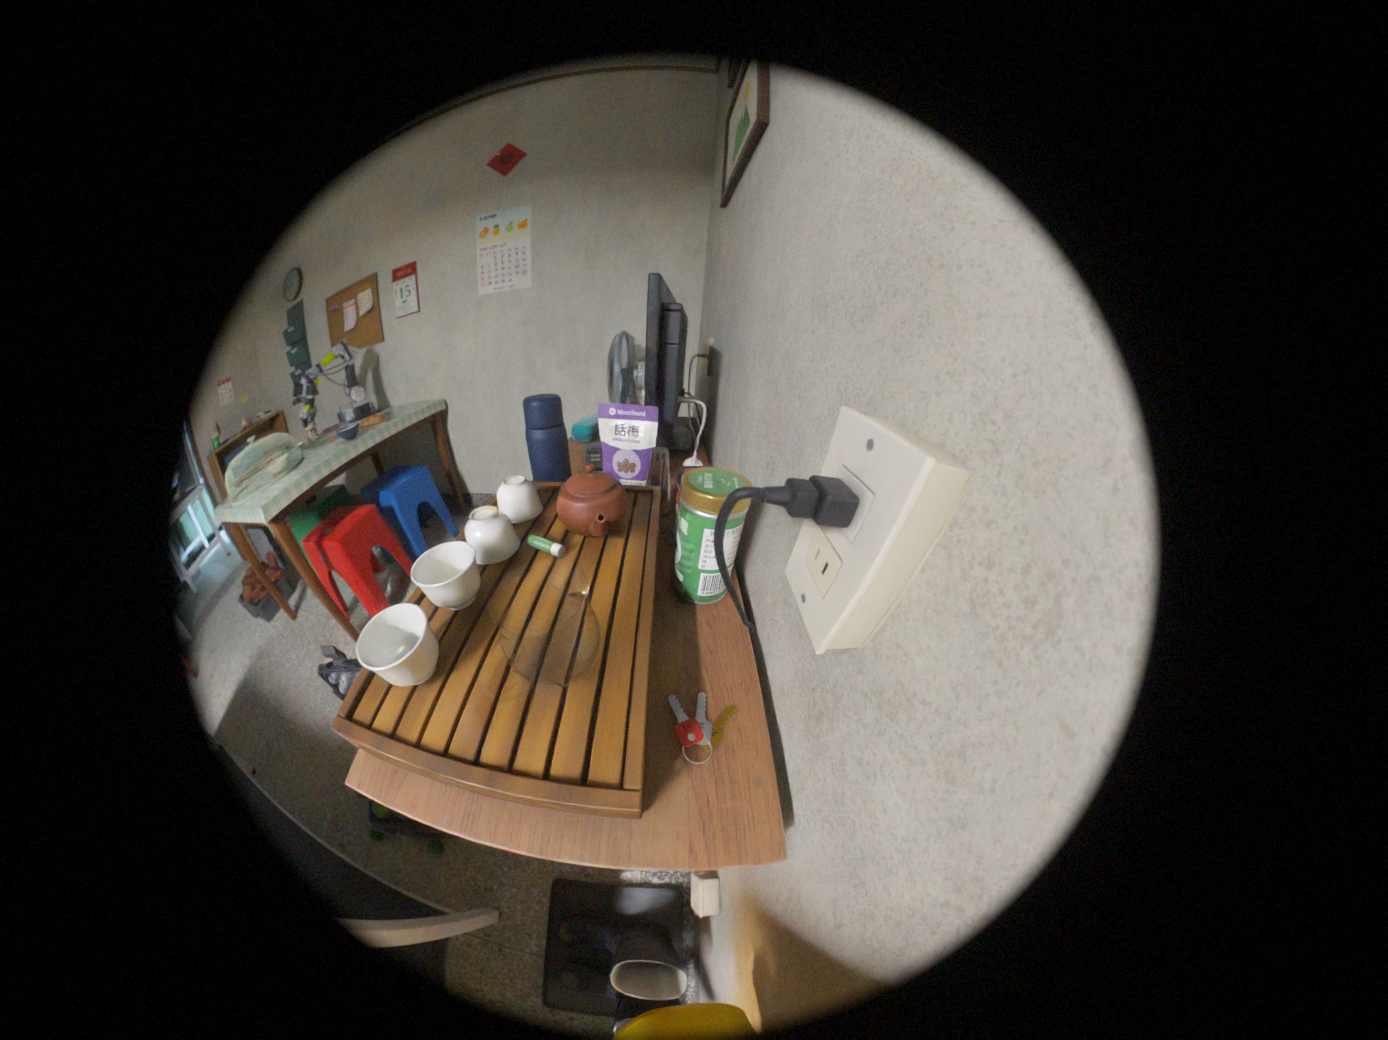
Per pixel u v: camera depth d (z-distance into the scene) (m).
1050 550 0.060
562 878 0.536
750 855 0.169
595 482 0.341
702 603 0.374
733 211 0.513
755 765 0.228
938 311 0.097
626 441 0.545
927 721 0.108
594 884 0.527
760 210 0.333
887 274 0.126
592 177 0.818
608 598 0.295
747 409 0.473
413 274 0.984
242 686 0.592
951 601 0.107
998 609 0.081
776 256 0.301
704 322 1.112
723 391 0.686
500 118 0.489
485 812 0.178
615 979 0.219
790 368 0.295
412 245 0.889
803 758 0.220
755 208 0.355
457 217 0.851
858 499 0.130
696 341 1.331
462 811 0.174
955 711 0.093
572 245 1.034
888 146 0.066
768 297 0.348
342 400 1.370
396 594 1.249
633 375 1.186
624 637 0.261
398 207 0.707
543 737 0.187
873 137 0.070
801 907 0.147
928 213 0.074
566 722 0.198
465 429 1.591
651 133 0.668
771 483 0.358
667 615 0.359
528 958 0.331
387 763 0.185
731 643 0.331
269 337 0.888
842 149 0.107
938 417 0.113
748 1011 0.105
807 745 0.218
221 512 0.493
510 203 0.858
